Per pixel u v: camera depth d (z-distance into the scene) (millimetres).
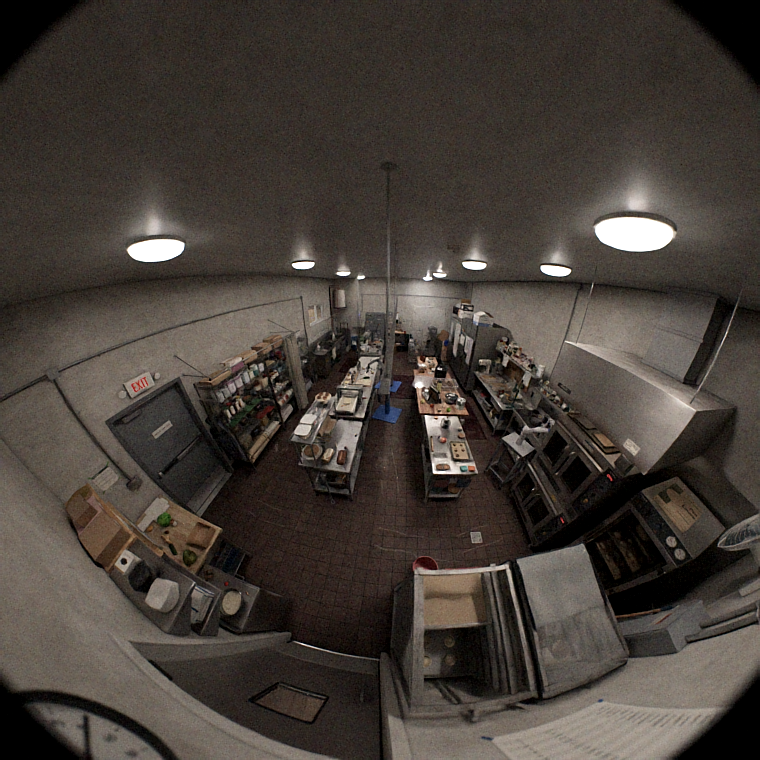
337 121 256
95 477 792
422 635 463
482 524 2139
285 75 116
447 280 7352
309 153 366
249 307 3174
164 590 381
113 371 1080
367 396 3703
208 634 422
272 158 356
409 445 3679
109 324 993
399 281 7632
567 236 731
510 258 1683
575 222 550
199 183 358
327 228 1138
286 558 1759
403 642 644
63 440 566
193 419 2199
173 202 393
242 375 2679
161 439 1682
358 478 2991
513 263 1911
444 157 386
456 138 296
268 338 3535
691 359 552
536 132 200
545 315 2954
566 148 206
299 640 968
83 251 325
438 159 400
